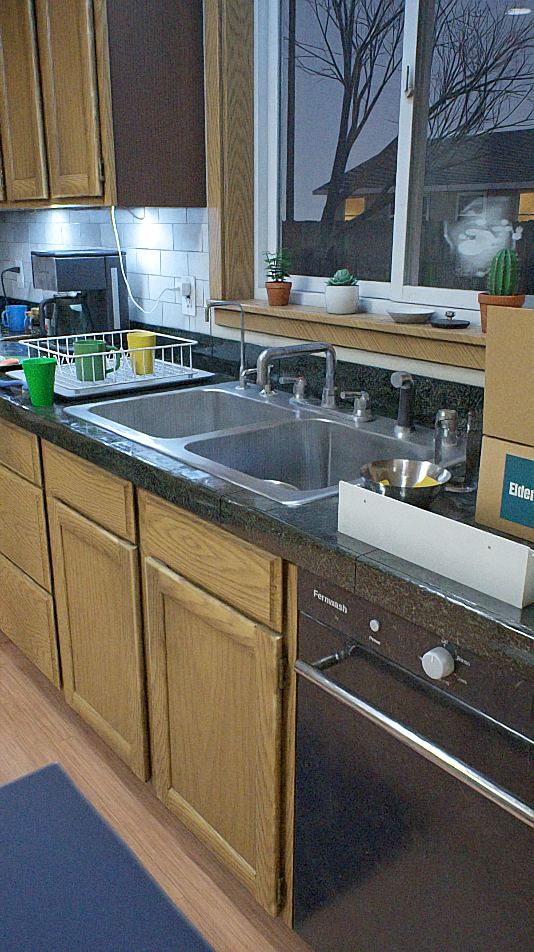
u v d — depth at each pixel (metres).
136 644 1.640
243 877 1.469
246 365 1.999
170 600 1.496
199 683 1.470
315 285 2.088
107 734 1.864
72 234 2.846
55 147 2.133
